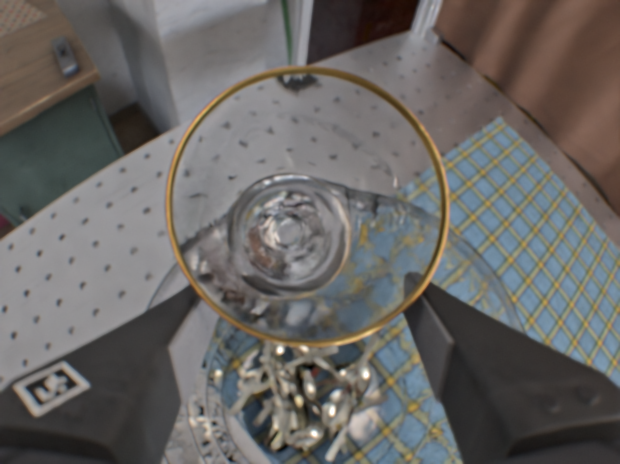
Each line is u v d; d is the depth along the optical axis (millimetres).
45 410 53
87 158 1044
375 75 779
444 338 83
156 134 1744
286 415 441
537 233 644
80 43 843
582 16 559
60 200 577
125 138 1739
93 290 519
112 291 523
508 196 673
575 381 58
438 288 108
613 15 523
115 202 586
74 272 527
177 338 84
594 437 50
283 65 1802
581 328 567
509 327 83
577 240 651
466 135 731
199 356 100
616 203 697
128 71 1568
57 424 50
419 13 825
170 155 636
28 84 763
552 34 617
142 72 1322
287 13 1231
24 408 52
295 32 610
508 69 773
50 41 845
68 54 778
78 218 567
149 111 1618
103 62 1426
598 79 589
